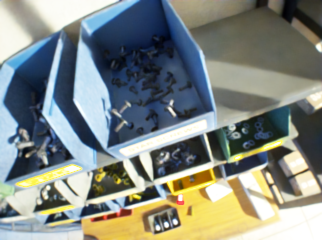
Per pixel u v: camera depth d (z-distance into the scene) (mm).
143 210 913
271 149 900
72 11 312
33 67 340
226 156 422
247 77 279
